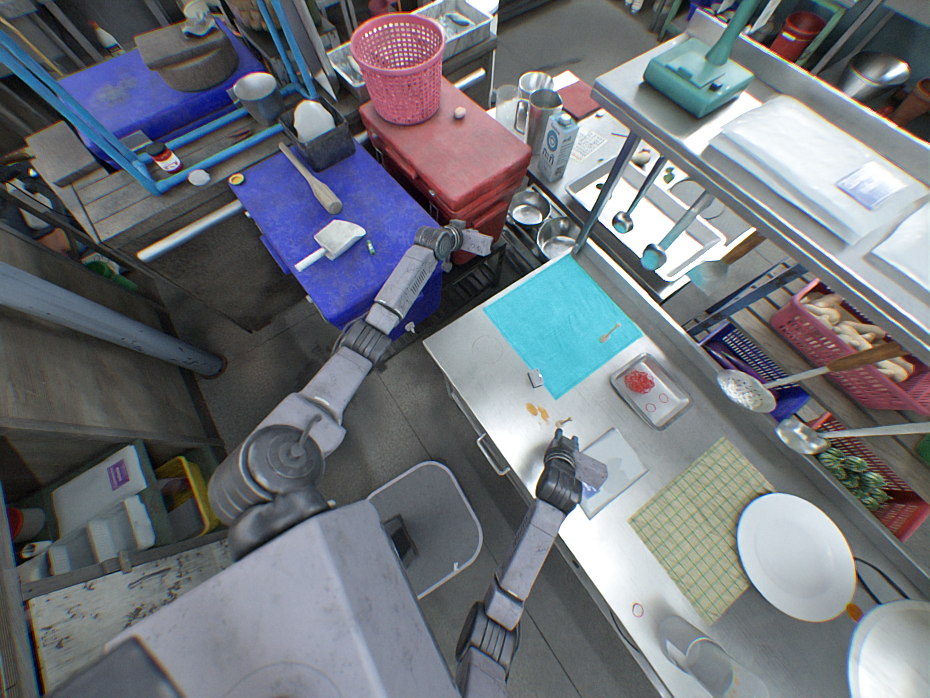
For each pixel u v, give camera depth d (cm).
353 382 53.3
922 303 37.5
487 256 155.5
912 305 37.5
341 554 30.0
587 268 105.2
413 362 179.3
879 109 206.7
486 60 148.3
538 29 283.1
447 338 97.4
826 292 88.7
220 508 34.7
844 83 216.1
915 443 76.0
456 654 56.3
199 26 112.9
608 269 101.4
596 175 115.9
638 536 78.8
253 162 117.9
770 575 74.8
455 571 123.1
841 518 79.6
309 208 102.5
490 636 55.1
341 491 157.2
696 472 83.6
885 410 78.7
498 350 95.9
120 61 124.7
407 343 173.8
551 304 100.8
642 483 82.9
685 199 114.4
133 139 114.8
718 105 47.8
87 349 124.8
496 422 88.7
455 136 112.6
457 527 128.2
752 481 82.7
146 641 26.0
